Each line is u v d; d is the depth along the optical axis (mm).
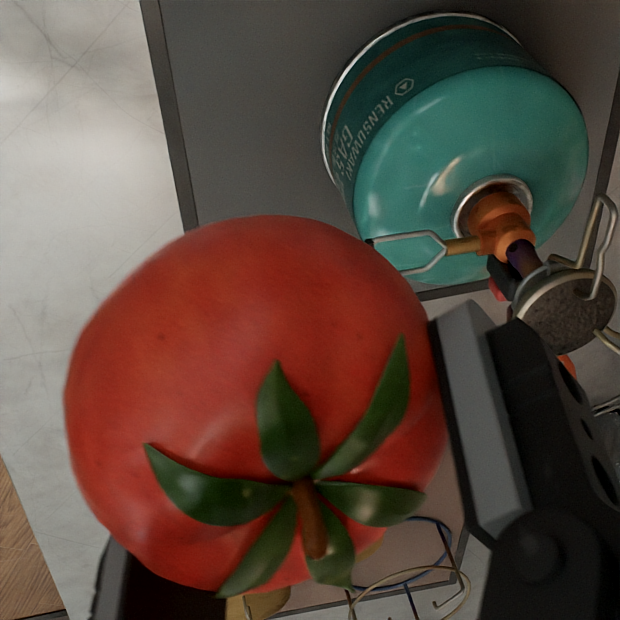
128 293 110
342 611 688
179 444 99
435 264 355
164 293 105
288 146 387
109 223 396
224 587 111
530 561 80
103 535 551
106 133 365
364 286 105
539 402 99
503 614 80
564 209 358
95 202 387
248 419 98
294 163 394
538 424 98
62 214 387
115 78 350
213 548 109
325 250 107
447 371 107
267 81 364
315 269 105
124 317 107
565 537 81
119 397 103
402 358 104
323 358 100
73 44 337
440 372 108
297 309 100
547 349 106
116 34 338
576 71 395
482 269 365
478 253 321
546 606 78
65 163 370
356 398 103
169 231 406
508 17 369
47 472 499
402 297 111
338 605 674
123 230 400
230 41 348
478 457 95
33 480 501
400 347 103
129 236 403
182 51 346
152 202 393
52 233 392
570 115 331
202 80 357
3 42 330
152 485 101
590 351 539
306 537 104
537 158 327
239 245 106
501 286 324
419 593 697
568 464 92
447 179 323
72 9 328
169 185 390
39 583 1984
